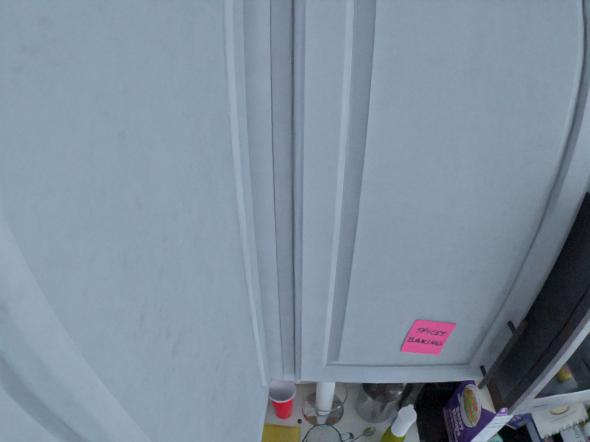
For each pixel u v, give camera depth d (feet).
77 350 0.269
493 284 1.336
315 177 1.075
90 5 0.201
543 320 1.391
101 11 0.222
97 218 0.300
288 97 0.964
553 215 1.084
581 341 1.137
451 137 0.950
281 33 0.829
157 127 0.409
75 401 0.276
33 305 0.216
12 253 0.188
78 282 0.273
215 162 0.697
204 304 0.680
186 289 0.574
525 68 0.759
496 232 1.165
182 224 0.541
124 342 0.362
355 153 1.033
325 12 0.734
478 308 1.435
